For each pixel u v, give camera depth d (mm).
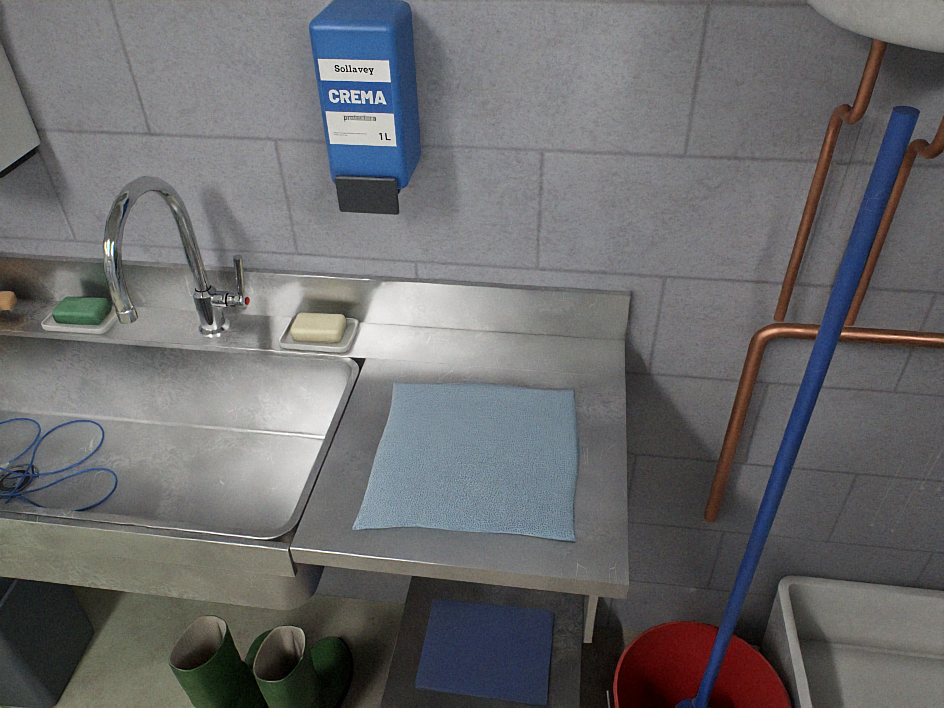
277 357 1248
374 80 944
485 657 1518
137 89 1116
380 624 1839
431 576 941
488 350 1245
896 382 1251
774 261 1144
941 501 1405
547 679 1480
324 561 954
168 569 1045
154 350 1278
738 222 1113
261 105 1104
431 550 939
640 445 1424
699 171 1072
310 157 1145
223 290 1312
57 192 1252
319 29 915
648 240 1152
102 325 1315
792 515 1485
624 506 986
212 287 1262
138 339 1288
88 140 1182
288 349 1258
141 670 1760
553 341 1260
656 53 981
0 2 1063
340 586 1872
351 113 975
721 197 1092
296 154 1146
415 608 1623
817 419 1324
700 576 1645
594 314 1232
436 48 1017
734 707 1551
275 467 1289
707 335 1246
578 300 1220
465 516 973
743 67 976
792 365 1260
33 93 1144
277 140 1135
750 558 1108
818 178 994
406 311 1284
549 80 1022
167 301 1346
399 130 984
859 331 1133
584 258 1188
